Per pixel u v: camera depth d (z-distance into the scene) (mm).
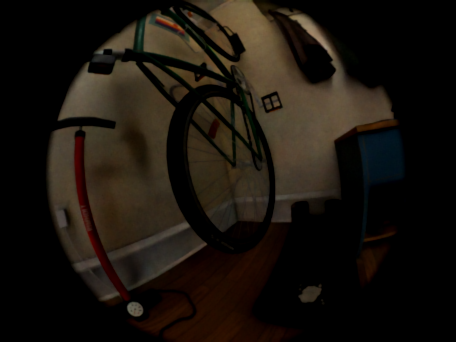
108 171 370
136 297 240
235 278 385
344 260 254
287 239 509
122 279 295
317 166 627
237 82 481
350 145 316
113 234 341
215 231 295
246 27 667
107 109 363
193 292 329
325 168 600
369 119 390
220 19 778
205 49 407
